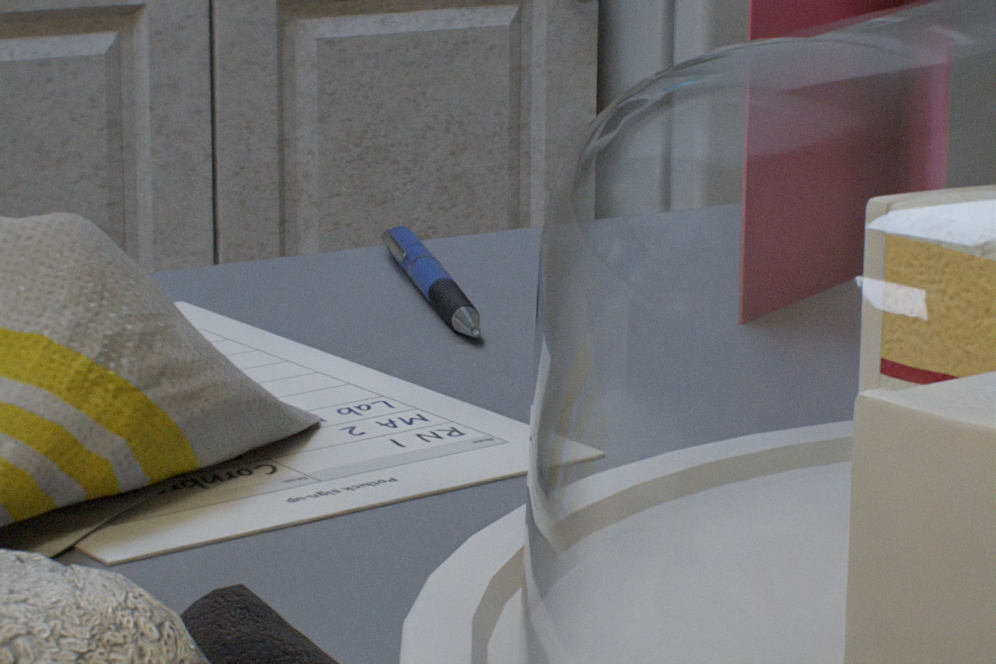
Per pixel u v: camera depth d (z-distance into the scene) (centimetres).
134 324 60.9
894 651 41.5
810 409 70.7
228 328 78.2
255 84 227.5
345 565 58.2
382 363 75.0
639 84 246.1
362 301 82.2
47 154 218.8
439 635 49.4
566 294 83.4
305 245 233.9
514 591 53.2
